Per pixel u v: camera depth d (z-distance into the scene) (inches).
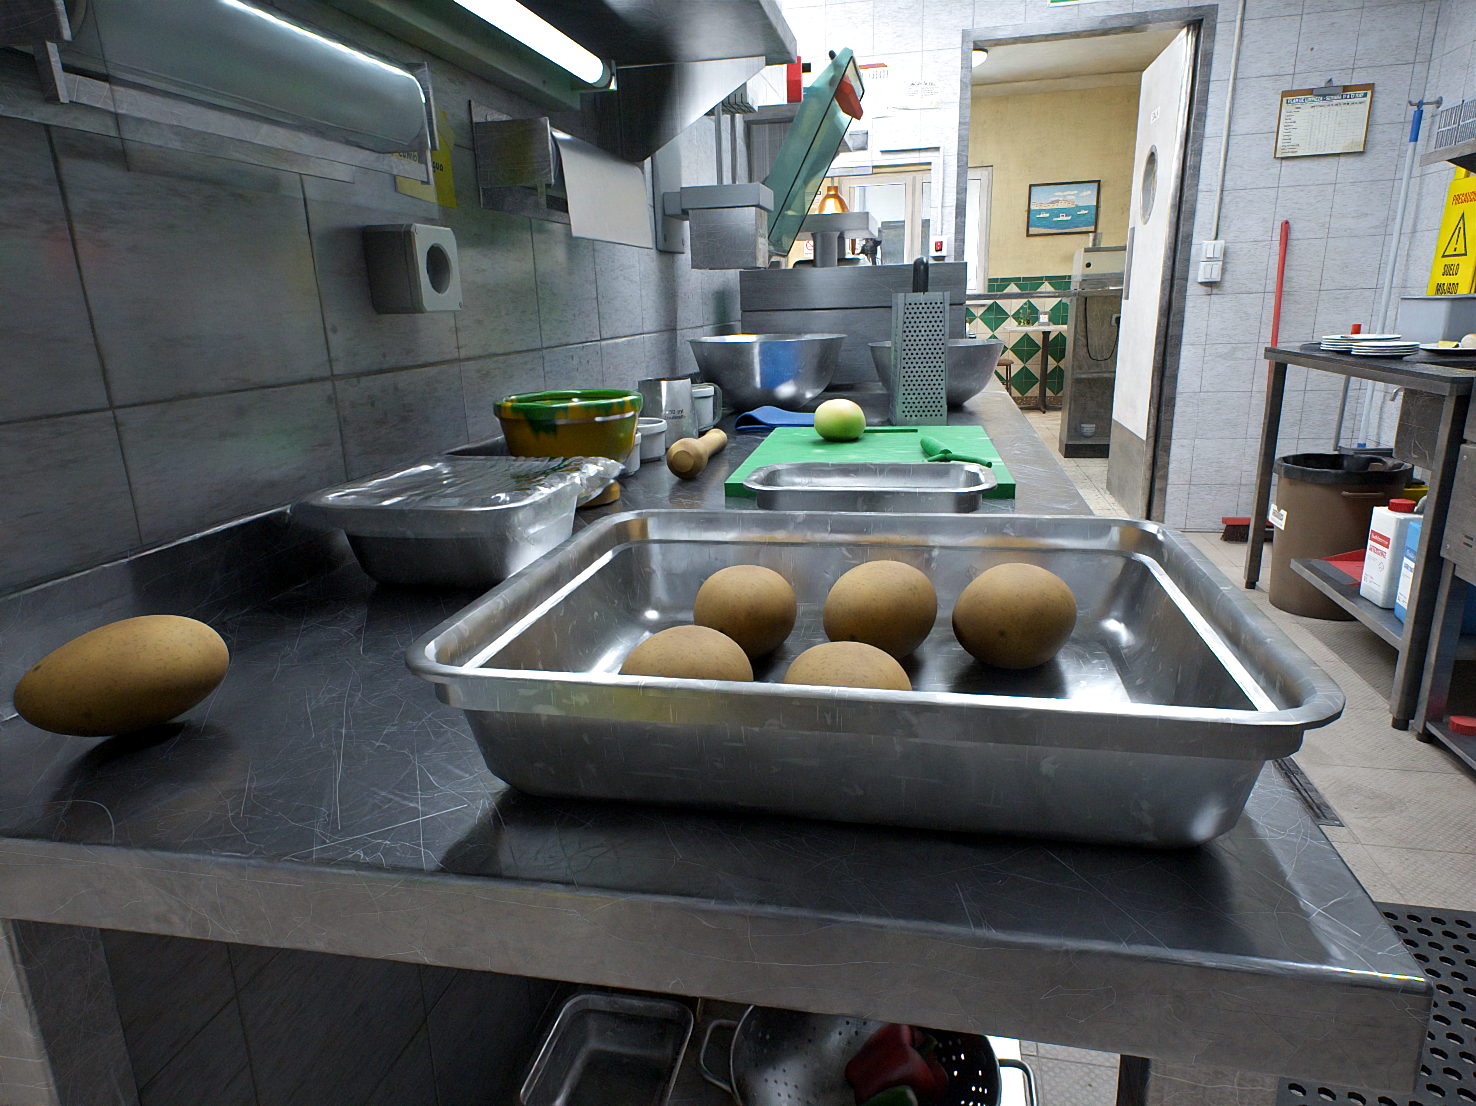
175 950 22.98
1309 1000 10.49
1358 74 139.33
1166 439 158.24
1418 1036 10.36
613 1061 41.96
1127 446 175.83
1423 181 137.55
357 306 29.32
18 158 18.65
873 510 24.40
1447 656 83.96
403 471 28.74
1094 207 324.38
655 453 44.16
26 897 14.23
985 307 340.73
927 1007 11.55
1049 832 12.55
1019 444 45.94
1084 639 19.78
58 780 15.53
